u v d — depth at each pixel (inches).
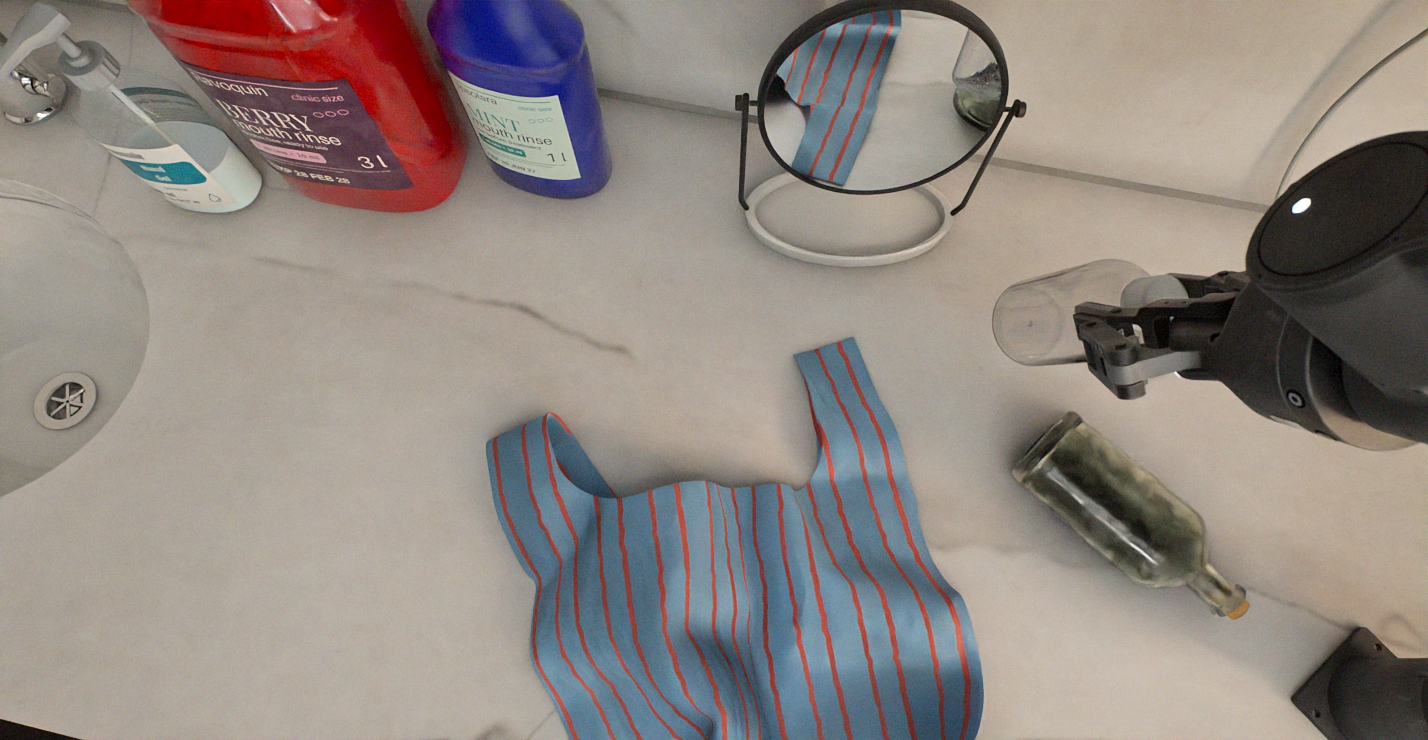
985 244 26.97
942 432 24.64
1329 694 21.67
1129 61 22.90
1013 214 27.38
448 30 21.21
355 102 21.92
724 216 27.38
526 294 26.35
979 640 22.48
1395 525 23.59
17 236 31.33
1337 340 9.56
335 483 24.12
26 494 24.03
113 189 27.84
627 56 27.20
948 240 27.03
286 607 22.85
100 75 21.96
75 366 33.03
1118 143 26.03
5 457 31.48
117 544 23.49
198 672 22.24
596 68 28.11
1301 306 9.38
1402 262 8.40
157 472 24.26
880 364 25.44
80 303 32.93
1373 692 20.25
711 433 24.65
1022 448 24.45
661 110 28.96
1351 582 23.01
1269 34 21.11
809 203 27.19
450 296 26.33
